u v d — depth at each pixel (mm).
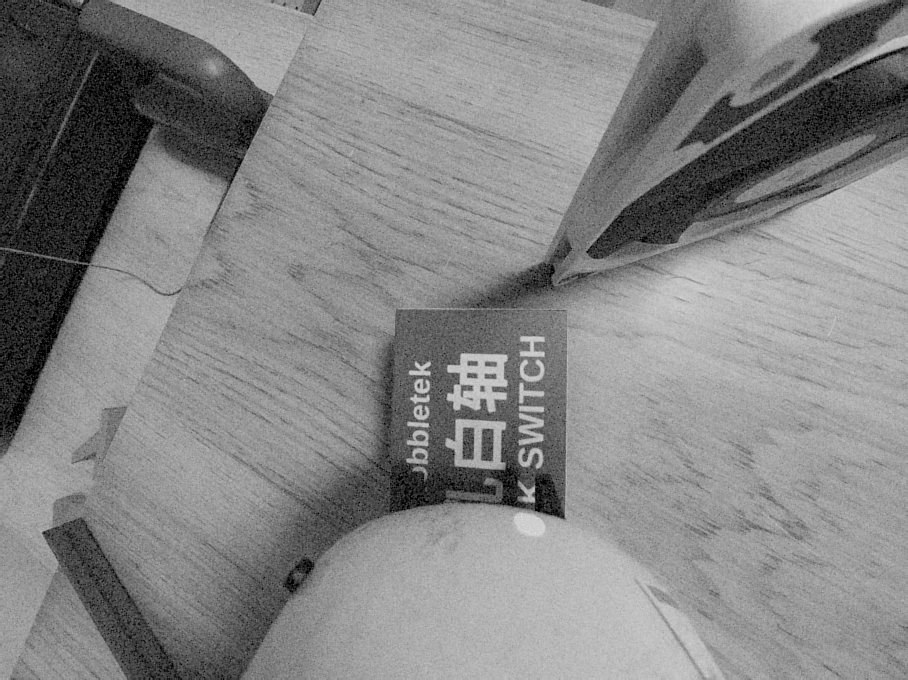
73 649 182
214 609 168
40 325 254
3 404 254
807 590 125
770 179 78
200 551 171
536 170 152
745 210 128
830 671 122
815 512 126
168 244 258
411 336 108
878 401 124
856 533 123
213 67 161
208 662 167
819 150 68
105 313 265
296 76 177
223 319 176
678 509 134
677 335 138
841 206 130
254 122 186
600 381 142
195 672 168
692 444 135
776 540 128
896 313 125
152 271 259
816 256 131
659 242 132
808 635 124
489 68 158
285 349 169
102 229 271
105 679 177
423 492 86
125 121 244
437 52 163
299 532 162
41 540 265
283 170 175
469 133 158
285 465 165
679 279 139
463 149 158
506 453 101
